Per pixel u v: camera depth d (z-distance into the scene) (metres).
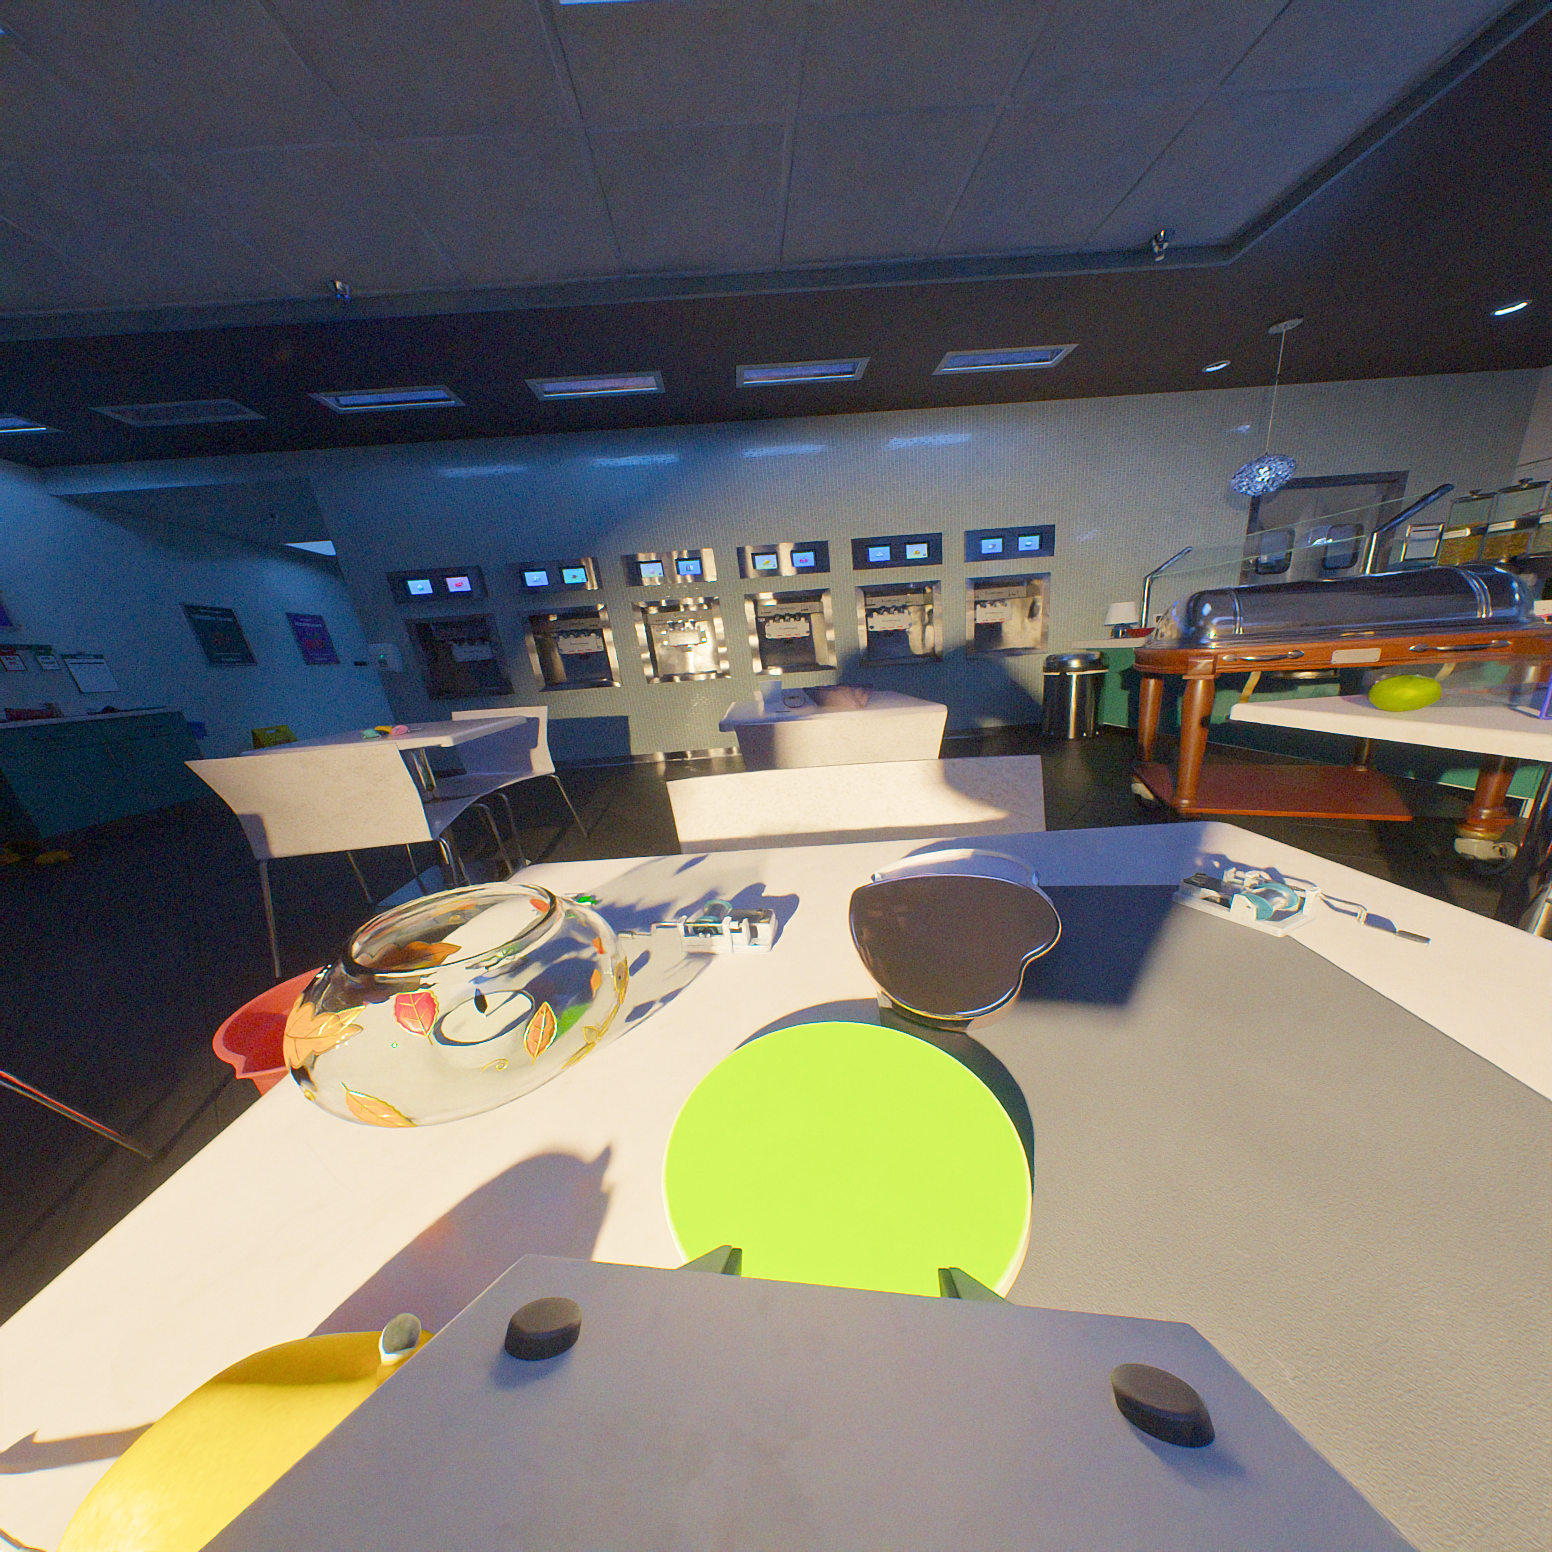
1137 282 2.335
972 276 2.215
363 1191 0.170
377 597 3.645
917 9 1.311
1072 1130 0.169
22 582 3.188
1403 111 1.647
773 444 3.463
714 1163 0.163
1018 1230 0.135
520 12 1.258
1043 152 1.727
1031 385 3.226
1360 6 1.377
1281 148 1.779
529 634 3.749
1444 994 0.220
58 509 3.414
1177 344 2.879
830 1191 0.150
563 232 1.900
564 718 3.959
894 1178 0.152
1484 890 1.396
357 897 1.908
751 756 1.189
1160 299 2.470
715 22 1.307
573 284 2.166
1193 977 0.237
